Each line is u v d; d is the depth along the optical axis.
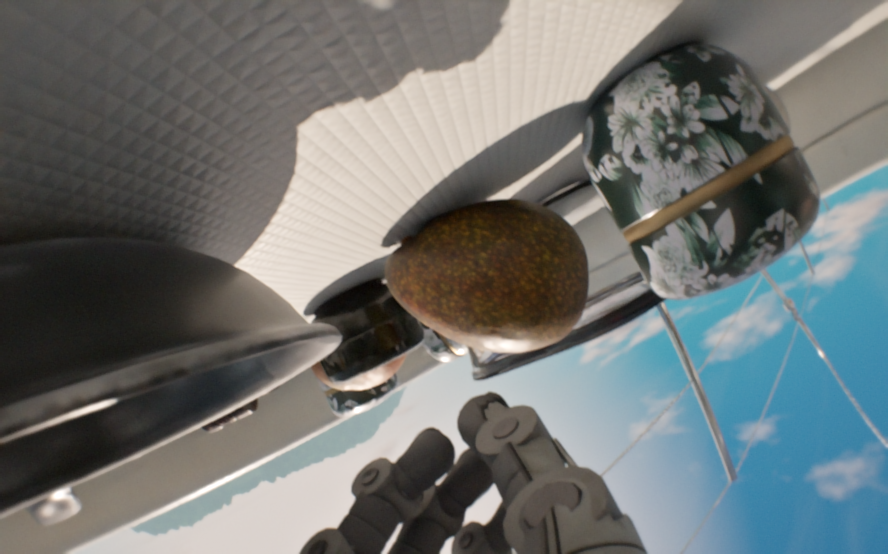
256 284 0.102
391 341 0.298
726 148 0.141
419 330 0.316
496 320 0.213
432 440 0.144
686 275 0.160
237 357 0.067
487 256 0.210
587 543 0.074
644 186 0.162
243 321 0.081
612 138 0.166
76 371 0.050
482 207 0.224
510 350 0.228
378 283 0.325
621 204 0.176
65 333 0.053
